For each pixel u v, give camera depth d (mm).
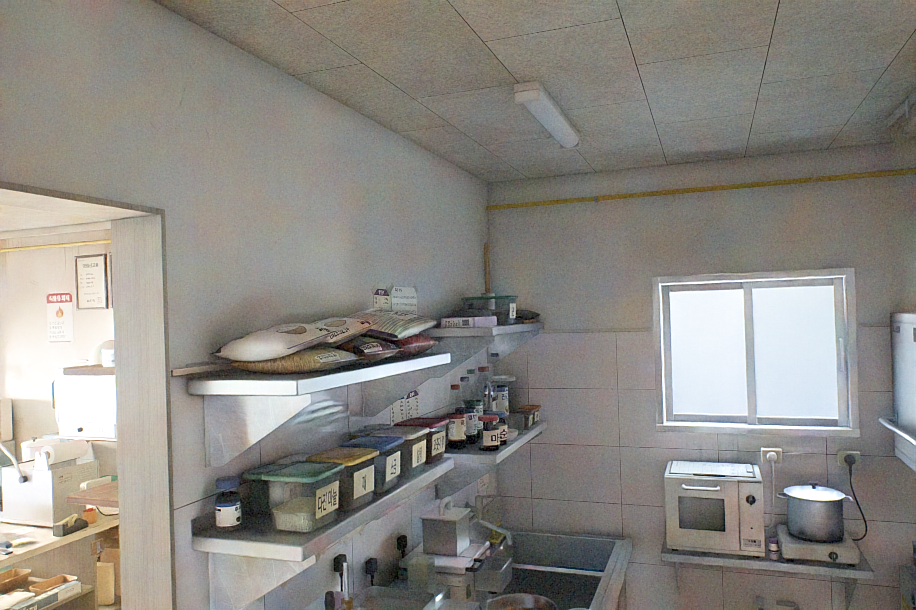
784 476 2769
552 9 1371
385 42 1511
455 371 2720
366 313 1828
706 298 2948
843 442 2695
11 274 4286
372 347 1539
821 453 2722
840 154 2694
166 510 1272
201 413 1366
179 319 1318
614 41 1546
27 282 4238
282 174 1654
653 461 2946
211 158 1418
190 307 1347
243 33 1439
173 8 1315
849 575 2439
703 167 2870
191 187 1360
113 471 4003
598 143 2495
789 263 2759
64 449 3336
